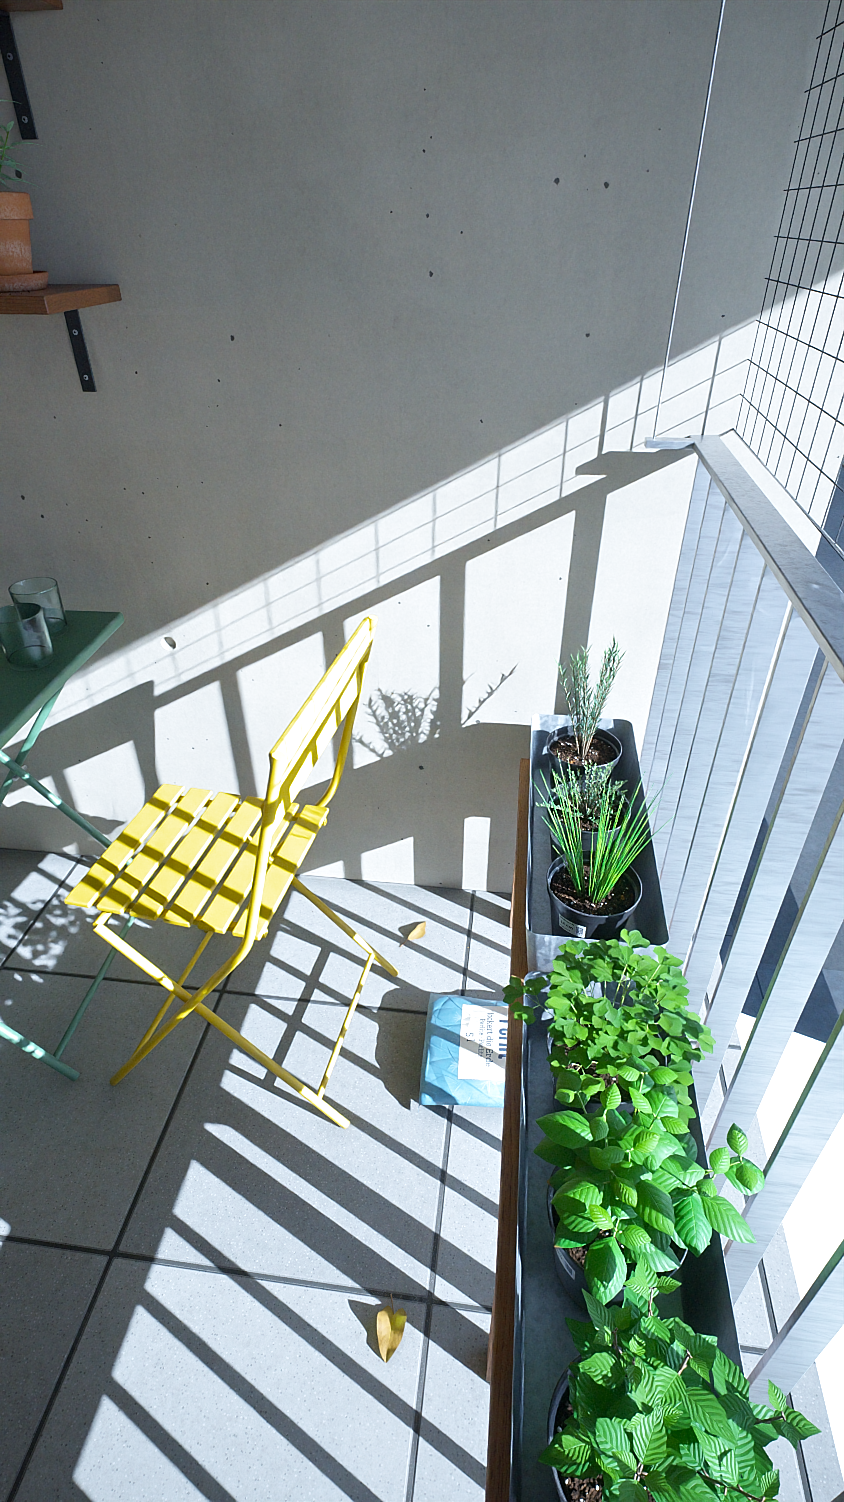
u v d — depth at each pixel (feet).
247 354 3.994
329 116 3.390
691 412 3.880
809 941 2.148
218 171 3.558
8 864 6.292
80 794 5.978
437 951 5.518
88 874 4.058
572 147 3.343
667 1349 1.832
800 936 2.141
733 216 3.408
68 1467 3.243
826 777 2.245
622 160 3.346
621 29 3.110
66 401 4.254
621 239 3.508
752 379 3.761
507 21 3.140
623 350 3.762
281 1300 3.740
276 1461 3.255
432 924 5.730
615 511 4.210
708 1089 3.184
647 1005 2.625
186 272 3.814
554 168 3.392
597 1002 2.617
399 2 3.149
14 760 5.862
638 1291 1.891
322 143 3.448
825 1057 1.887
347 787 5.587
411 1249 3.922
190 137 3.498
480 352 3.848
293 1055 4.838
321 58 3.282
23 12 3.322
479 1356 3.552
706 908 3.080
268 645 4.985
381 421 4.099
